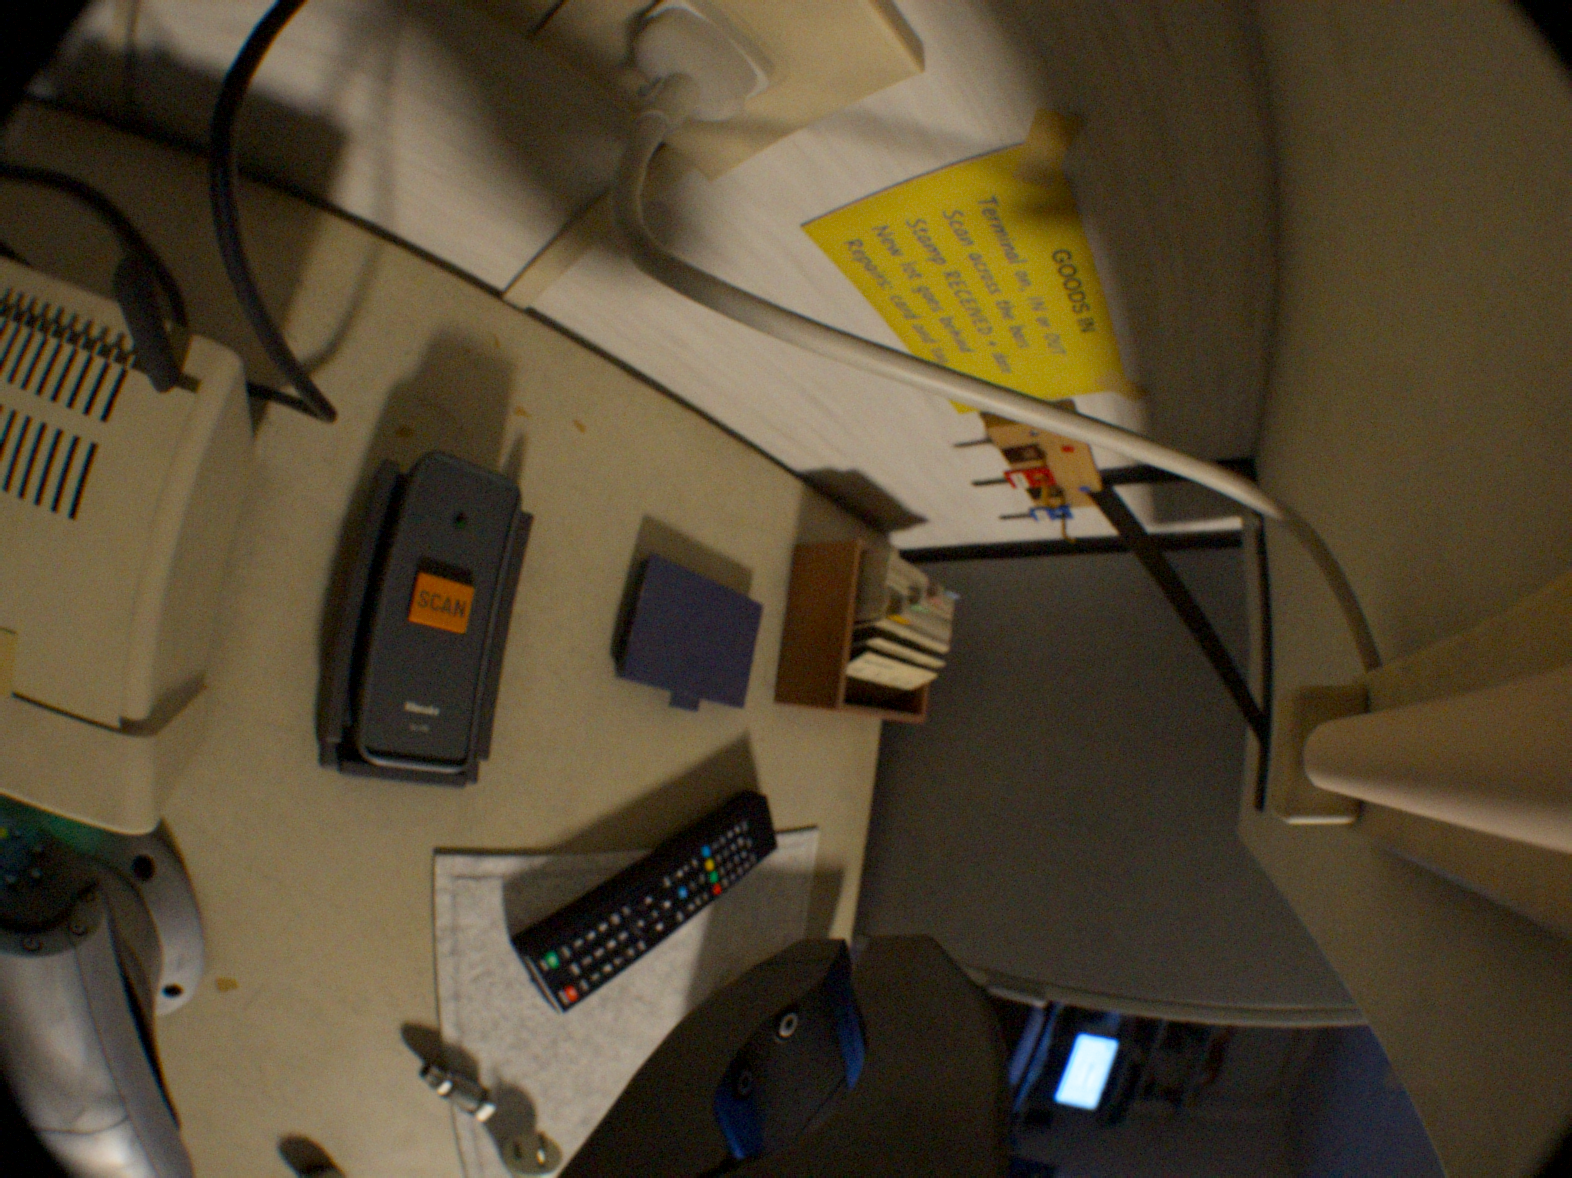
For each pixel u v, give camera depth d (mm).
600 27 86
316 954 146
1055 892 425
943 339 259
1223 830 349
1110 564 471
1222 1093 1849
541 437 266
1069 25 86
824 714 470
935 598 442
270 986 121
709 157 139
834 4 82
